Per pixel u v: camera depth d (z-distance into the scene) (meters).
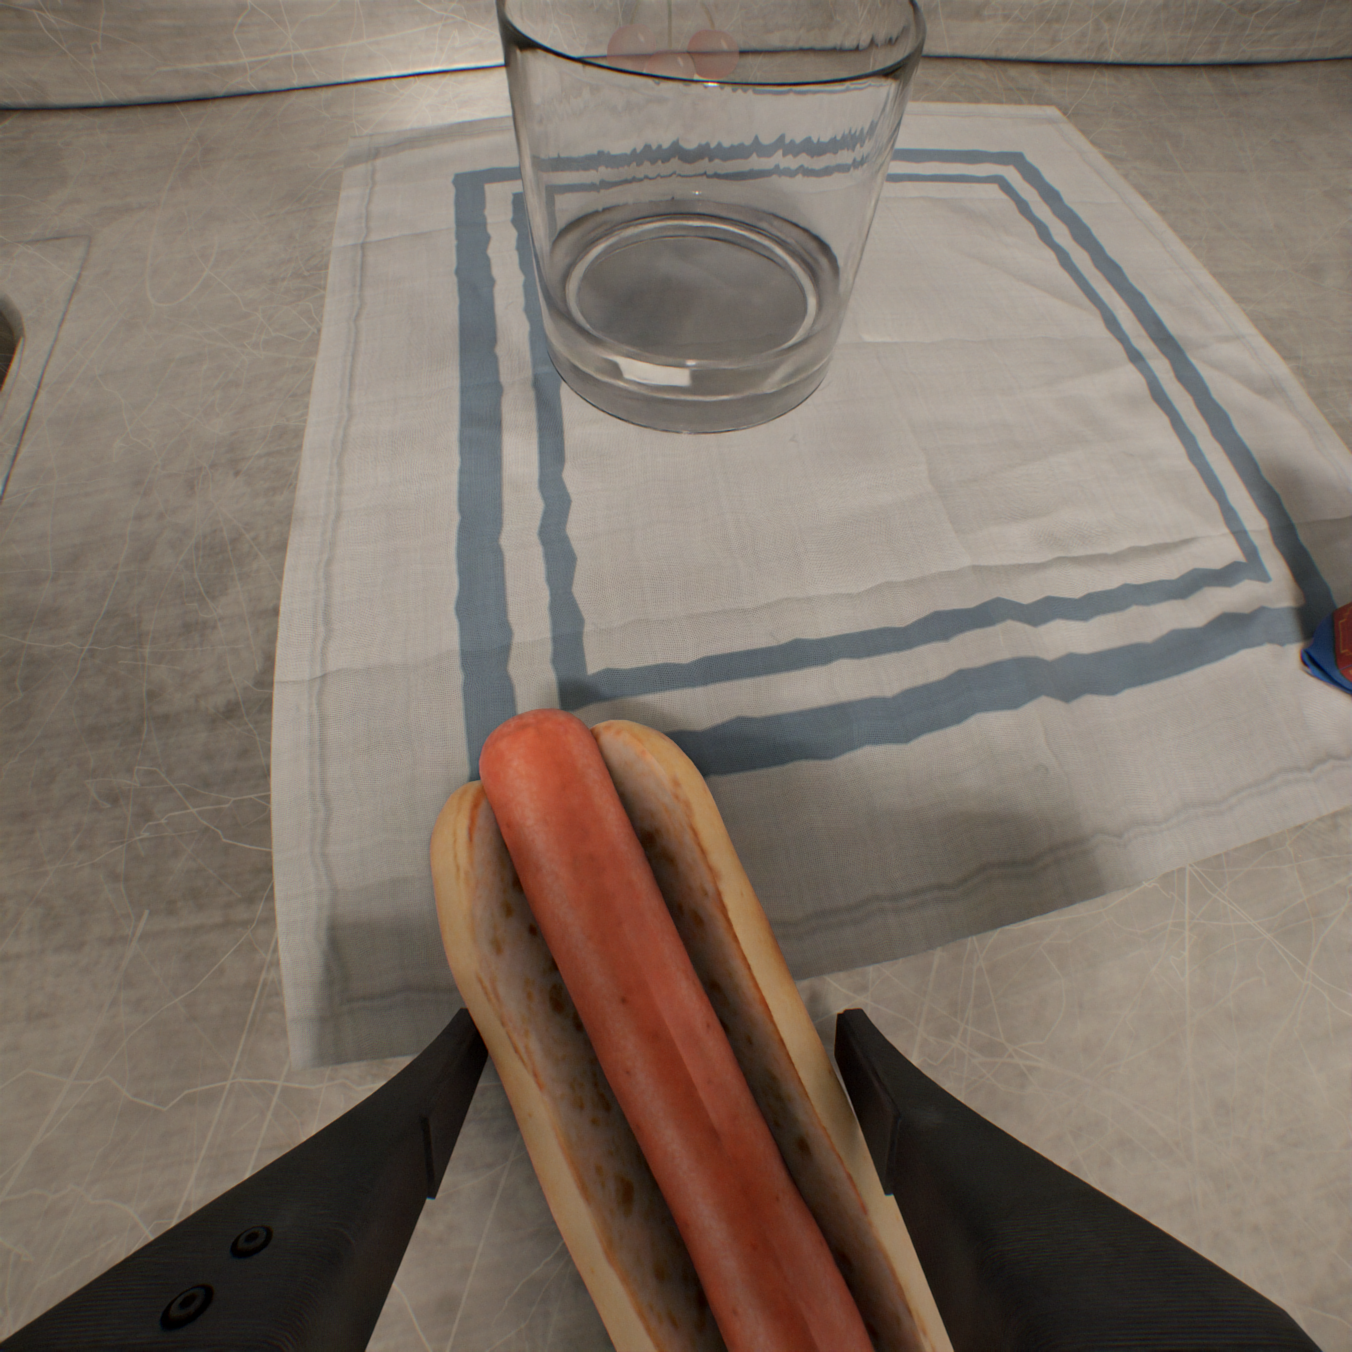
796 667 0.156
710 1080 0.092
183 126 0.247
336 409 0.182
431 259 0.209
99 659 0.149
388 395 0.184
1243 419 0.202
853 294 0.209
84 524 0.165
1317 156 0.285
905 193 0.239
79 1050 0.116
